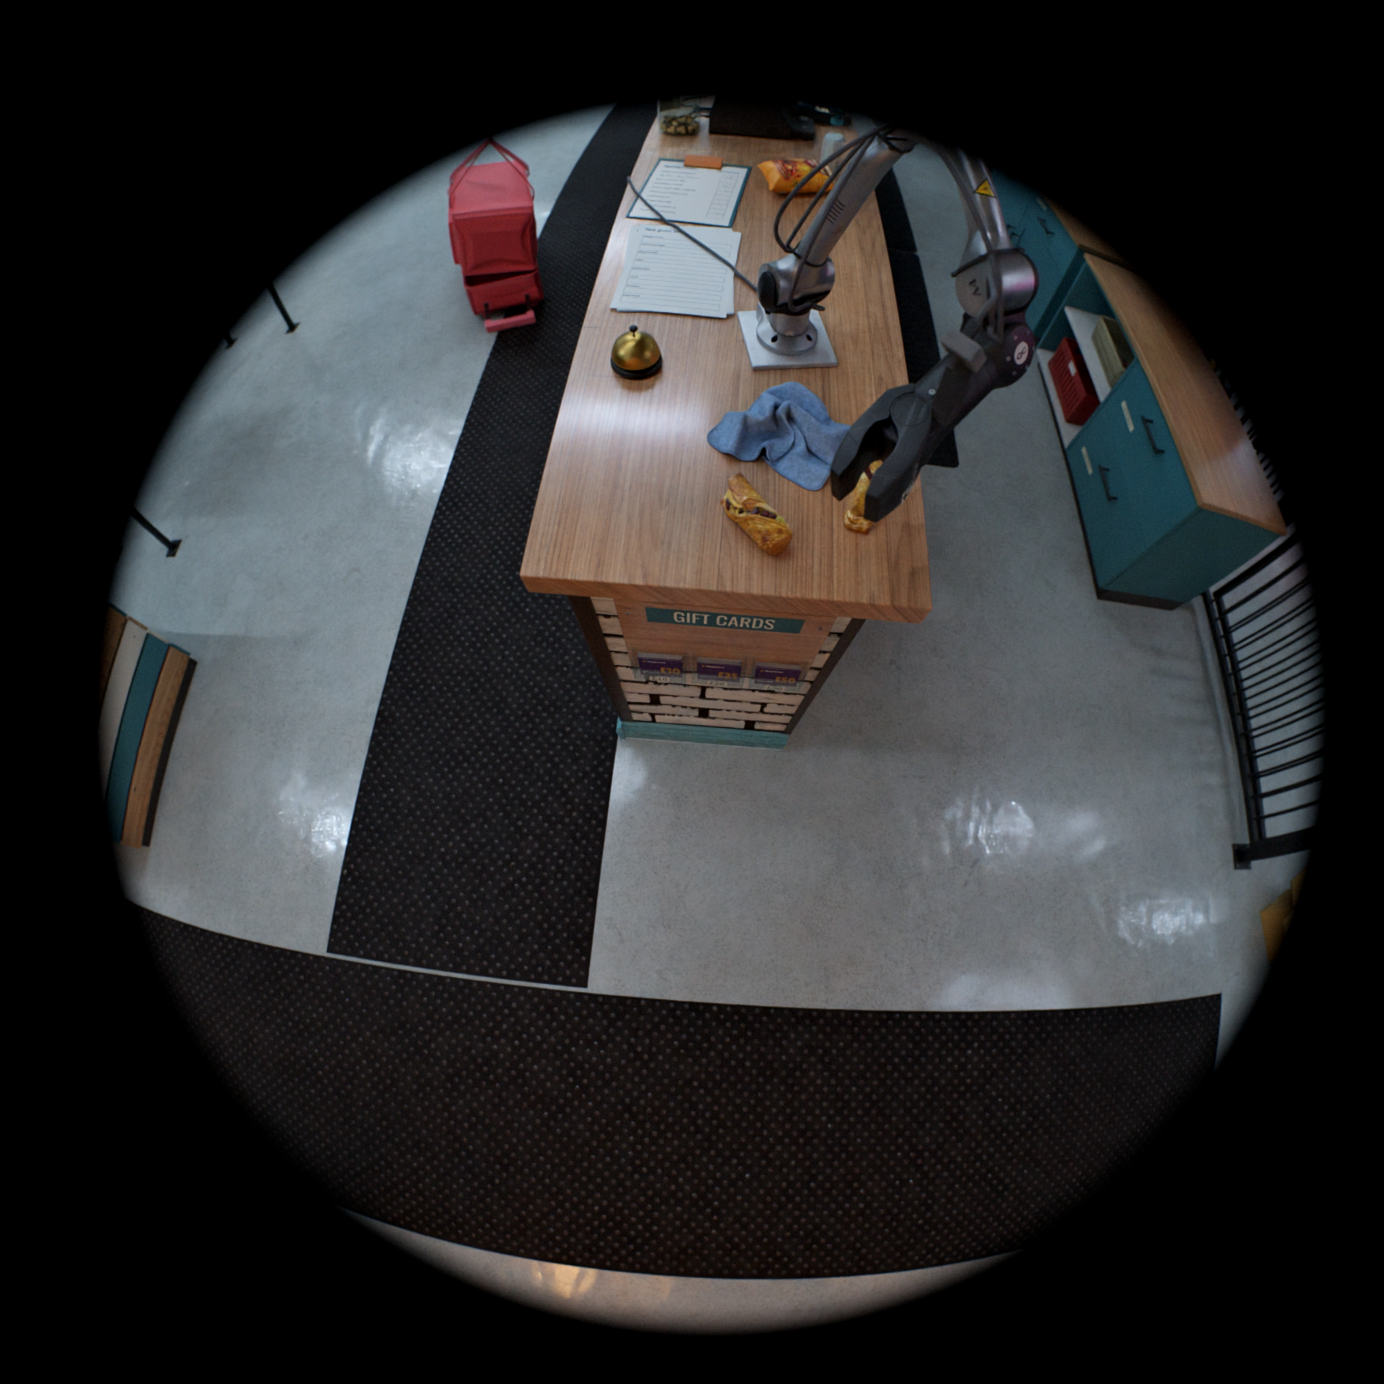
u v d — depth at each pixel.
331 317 2.198
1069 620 1.813
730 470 0.787
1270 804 1.631
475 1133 1.278
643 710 1.420
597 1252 1.195
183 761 1.541
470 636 1.705
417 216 2.493
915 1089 1.352
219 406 2.025
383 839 1.502
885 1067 1.368
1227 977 1.447
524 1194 1.235
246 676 1.639
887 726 1.667
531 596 1.757
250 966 1.367
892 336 0.899
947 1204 1.254
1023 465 2.025
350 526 1.826
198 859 1.451
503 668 1.676
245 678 1.636
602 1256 1.192
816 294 0.788
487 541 1.816
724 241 0.966
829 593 0.729
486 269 1.952
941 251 2.483
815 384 0.850
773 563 0.740
